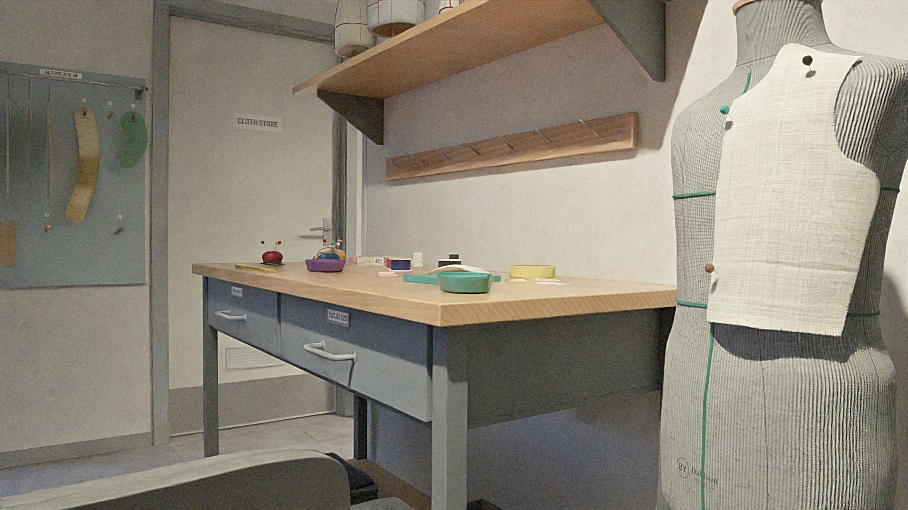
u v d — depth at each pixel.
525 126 1.529
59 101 2.685
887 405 0.622
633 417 1.271
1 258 2.555
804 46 0.660
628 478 1.281
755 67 0.701
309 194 3.455
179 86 3.057
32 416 2.670
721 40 1.107
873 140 0.597
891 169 0.615
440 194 1.826
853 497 0.606
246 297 1.529
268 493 0.506
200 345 3.146
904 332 0.878
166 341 2.969
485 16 1.291
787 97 0.639
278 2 3.244
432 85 1.856
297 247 3.424
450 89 1.782
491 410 0.926
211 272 1.683
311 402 3.490
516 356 0.950
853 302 0.618
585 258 1.375
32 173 2.636
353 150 3.497
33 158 2.636
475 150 1.635
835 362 0.610
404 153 1.987
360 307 0.979
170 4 2.936
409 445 1.974
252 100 3.263
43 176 2.659
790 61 0.657
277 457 0.519
